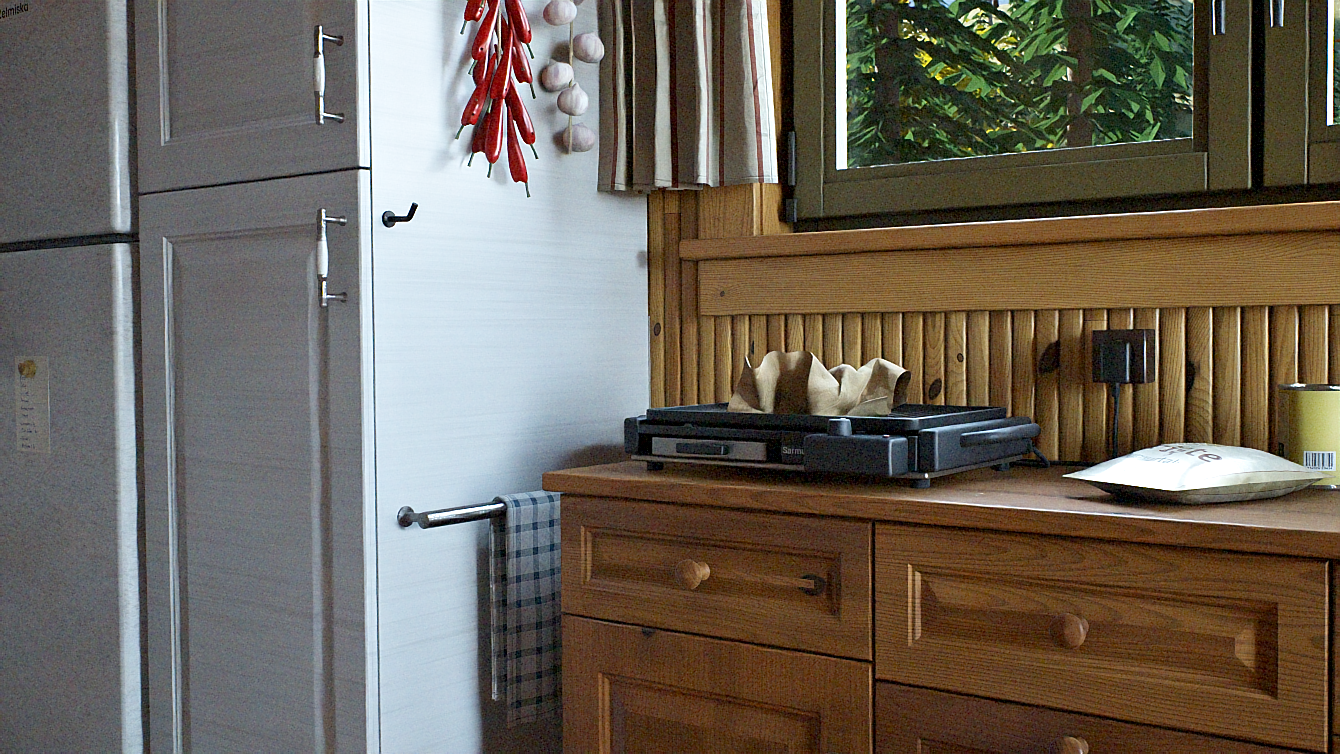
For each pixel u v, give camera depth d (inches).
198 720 74.66
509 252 73.56
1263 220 60.17
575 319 78.07
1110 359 64.22
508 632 70.21
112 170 76.53
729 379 80.27
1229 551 47.45
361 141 65.22
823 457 57.89
